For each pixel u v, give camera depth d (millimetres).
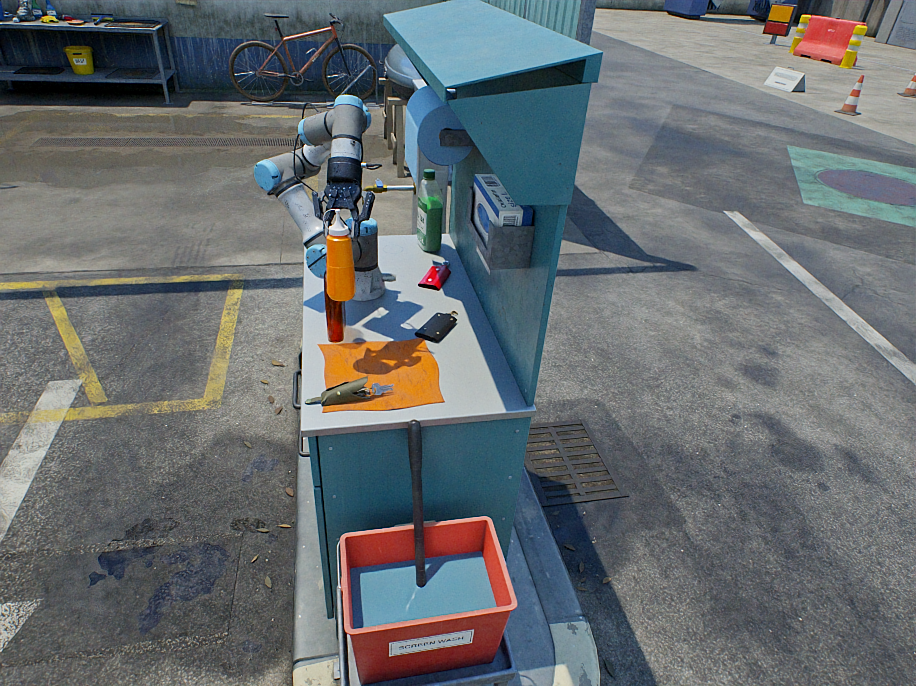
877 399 2973
